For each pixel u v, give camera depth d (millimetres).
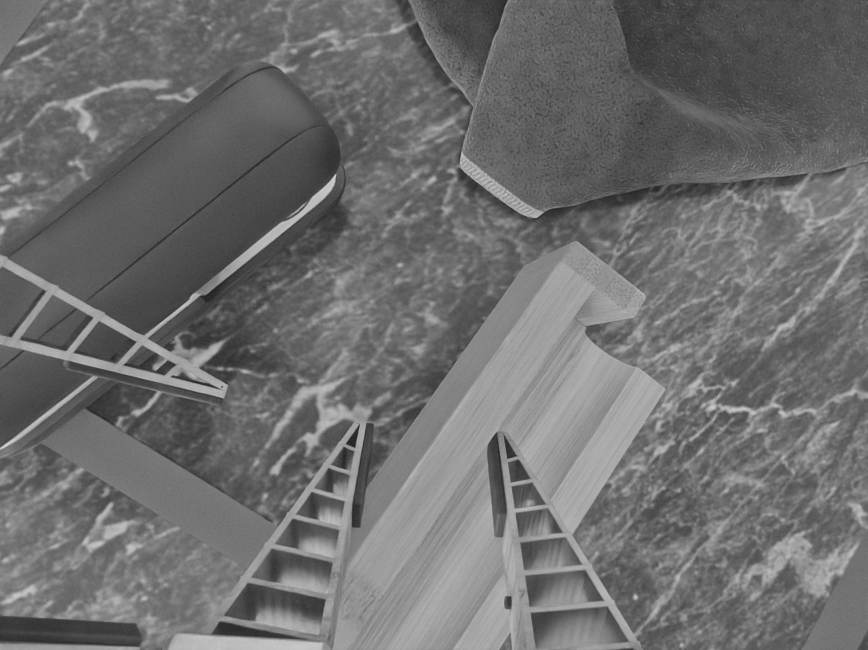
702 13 265
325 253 252
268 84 196
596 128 236
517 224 258
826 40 267
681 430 256
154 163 187
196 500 243
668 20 265
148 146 191
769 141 248
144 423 244
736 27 265
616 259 260
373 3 261
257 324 249
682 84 262
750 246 263
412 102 259
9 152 248
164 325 228
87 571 239
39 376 191
